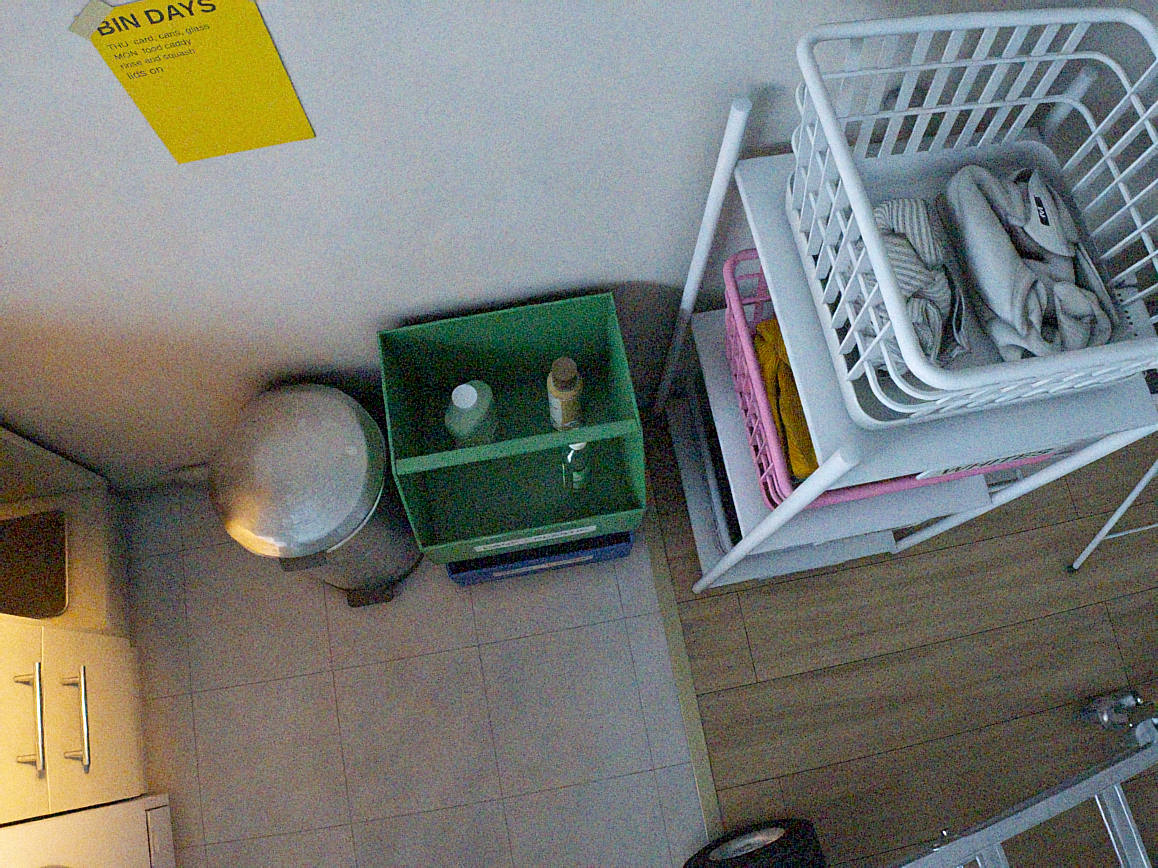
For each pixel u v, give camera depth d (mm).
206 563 1696
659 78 829
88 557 1530
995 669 1632
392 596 1636
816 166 766
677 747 1590
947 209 902
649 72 818
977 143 966
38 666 1136
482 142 878
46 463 1409
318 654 1642
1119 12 737
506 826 1544
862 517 1251
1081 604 1671
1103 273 863
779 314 894
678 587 1685
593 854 1529
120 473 1626
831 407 860
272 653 1641
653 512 1730
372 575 1535
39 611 1495
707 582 1519
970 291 890
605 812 1553
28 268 913
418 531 1239
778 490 1079
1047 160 917
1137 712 1374
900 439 849
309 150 833
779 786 1566
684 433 1733
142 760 1562
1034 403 862
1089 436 853
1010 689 1619
